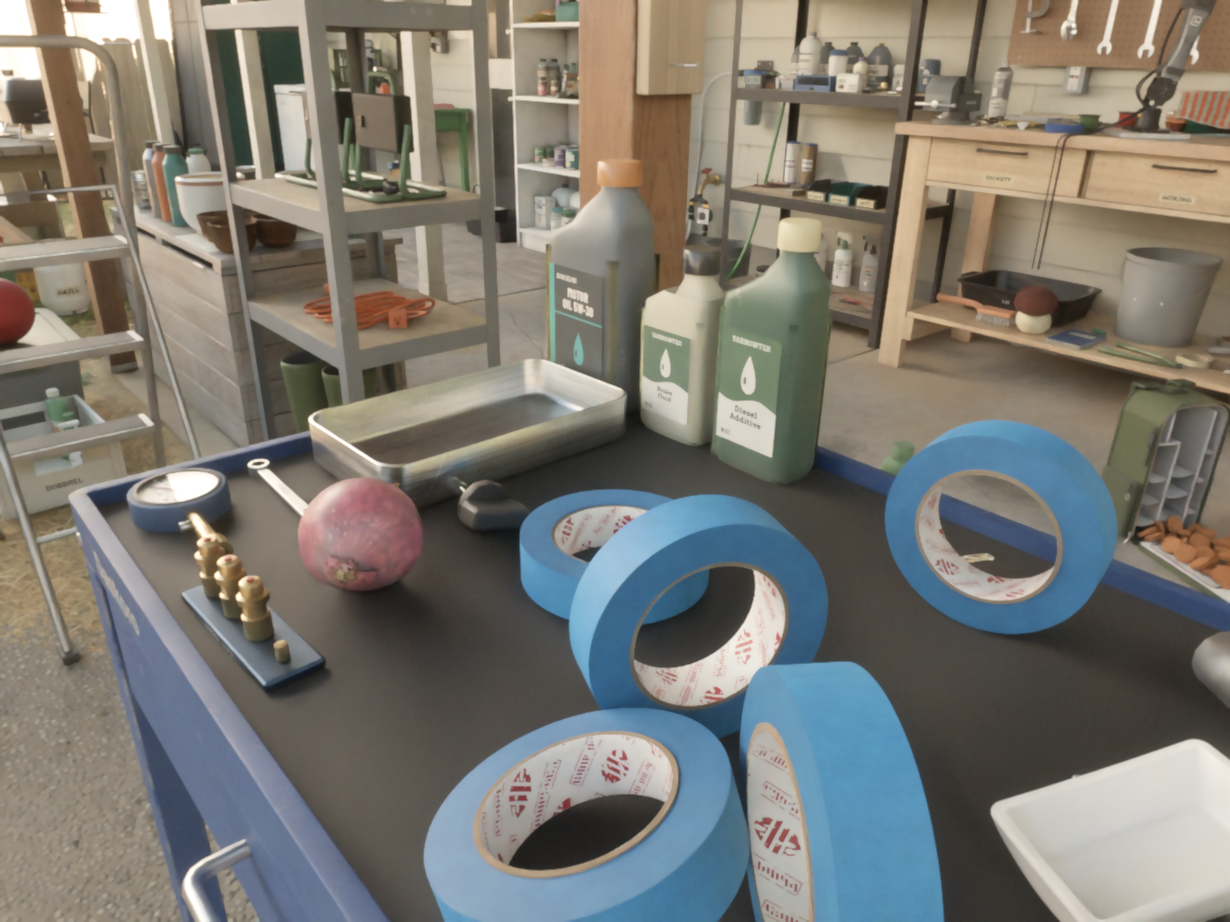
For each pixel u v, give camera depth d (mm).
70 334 2764
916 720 456
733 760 428
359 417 754
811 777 269
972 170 3072
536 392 870
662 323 753
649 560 383
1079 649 512
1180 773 376
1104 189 2771
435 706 461
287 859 389
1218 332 3185
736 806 328
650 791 376
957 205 3798
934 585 537
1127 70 3189
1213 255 3029
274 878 434
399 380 2850
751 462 713
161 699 566
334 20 1737
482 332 2198
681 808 320
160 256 2791
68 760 1531
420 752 431
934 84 3056
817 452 735
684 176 1001
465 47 6196
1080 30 3218
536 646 509
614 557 397
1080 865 360
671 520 397
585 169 1002
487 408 838
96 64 7385
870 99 3456
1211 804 369
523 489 692
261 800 398
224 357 2553
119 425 2252
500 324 4005
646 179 966
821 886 261
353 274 2634
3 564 2103
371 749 432
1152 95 2662
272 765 405
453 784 412
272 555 597
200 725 469
